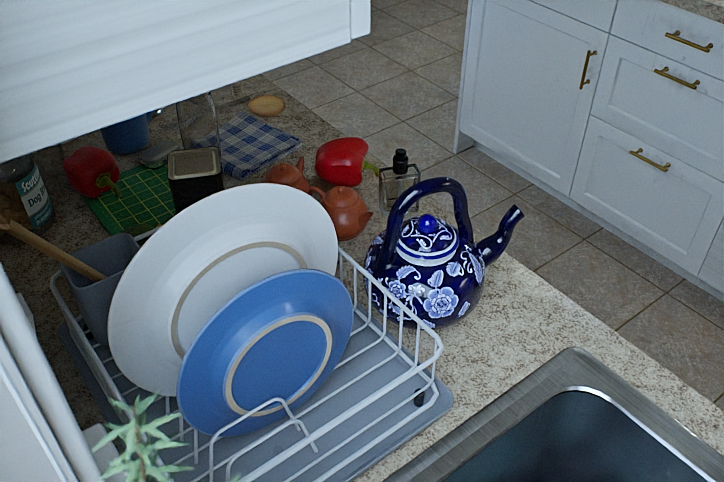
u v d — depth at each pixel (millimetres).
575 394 841
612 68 2053
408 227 855
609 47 2031
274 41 489
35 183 1019
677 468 778
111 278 794
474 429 795
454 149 2819
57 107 417
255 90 1392
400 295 836
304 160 1206
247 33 472
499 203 2578
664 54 1899
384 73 3341
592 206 2342
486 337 902
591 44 2077
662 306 2182
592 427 864
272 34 485
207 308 693
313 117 1313
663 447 784
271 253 708
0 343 383
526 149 2496
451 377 854
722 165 1896
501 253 922
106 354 878
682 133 1964
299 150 1230
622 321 2135
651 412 811
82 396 835
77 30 400
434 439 788
